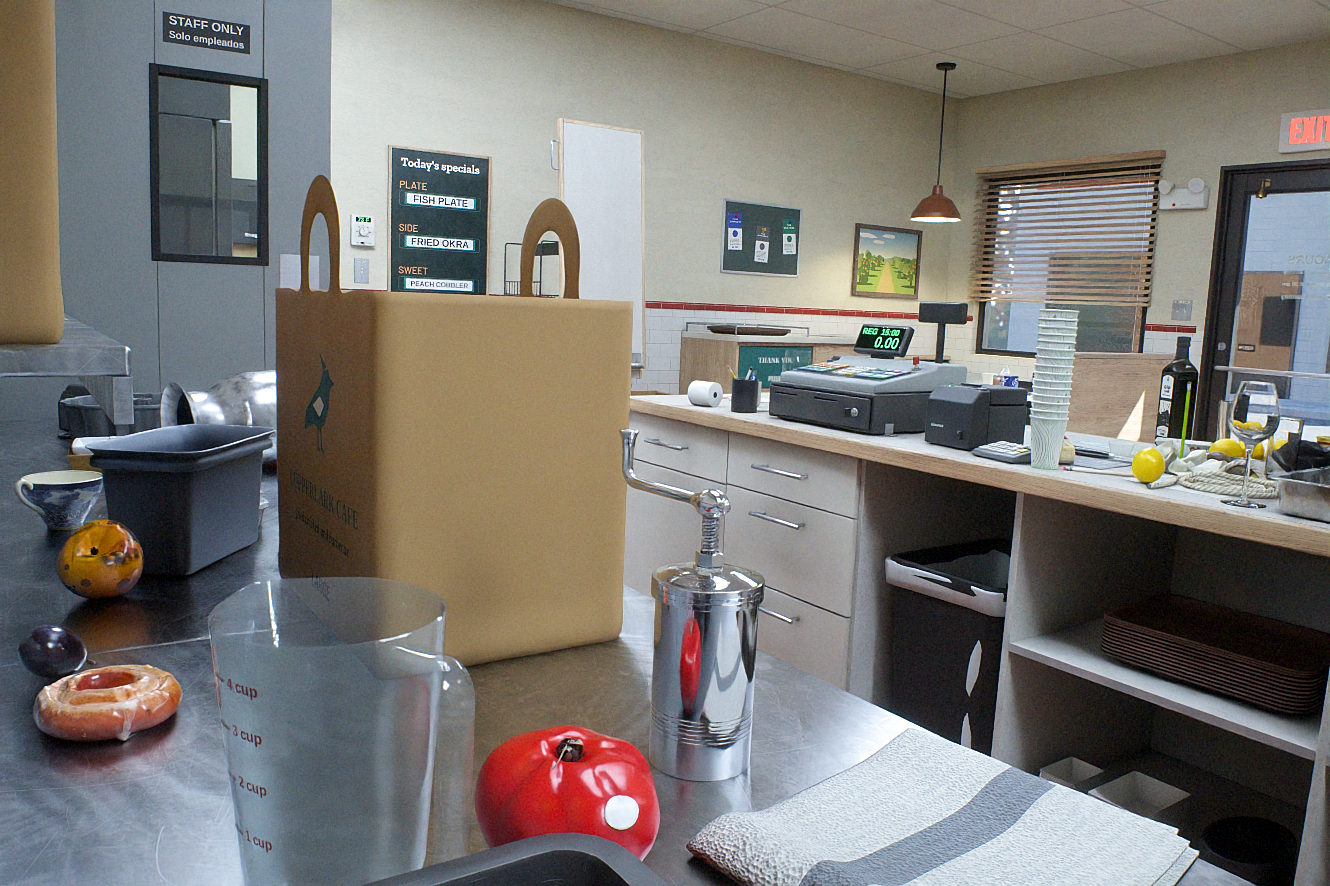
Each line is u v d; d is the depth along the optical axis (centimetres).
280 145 247.1
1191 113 539.5
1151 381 537.8
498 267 497.3
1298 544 158.3
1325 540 154.8
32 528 121.8
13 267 60.0
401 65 455.5
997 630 221.9
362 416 79.1
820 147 605.7
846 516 249.6
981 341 671.5
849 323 640.0
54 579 101.4
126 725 65.9
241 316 247.6
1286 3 432.9
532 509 84.5
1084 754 235.6
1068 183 603.1
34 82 59.2
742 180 575.7
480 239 488.3
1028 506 208.2
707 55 550.0
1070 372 203.9
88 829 55.0
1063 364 202.6
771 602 273.6
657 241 548.5
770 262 594.7
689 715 64.1
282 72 244.8
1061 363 202.5
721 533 291.1
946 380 266.4
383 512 77.1
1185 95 541.7
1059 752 229.1
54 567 105.6
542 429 84.0
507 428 82.1
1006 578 268.1
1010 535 282.1
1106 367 510.8
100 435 170.5
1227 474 196.2
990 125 650.9
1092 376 504.7
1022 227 632.2
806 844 54.1
